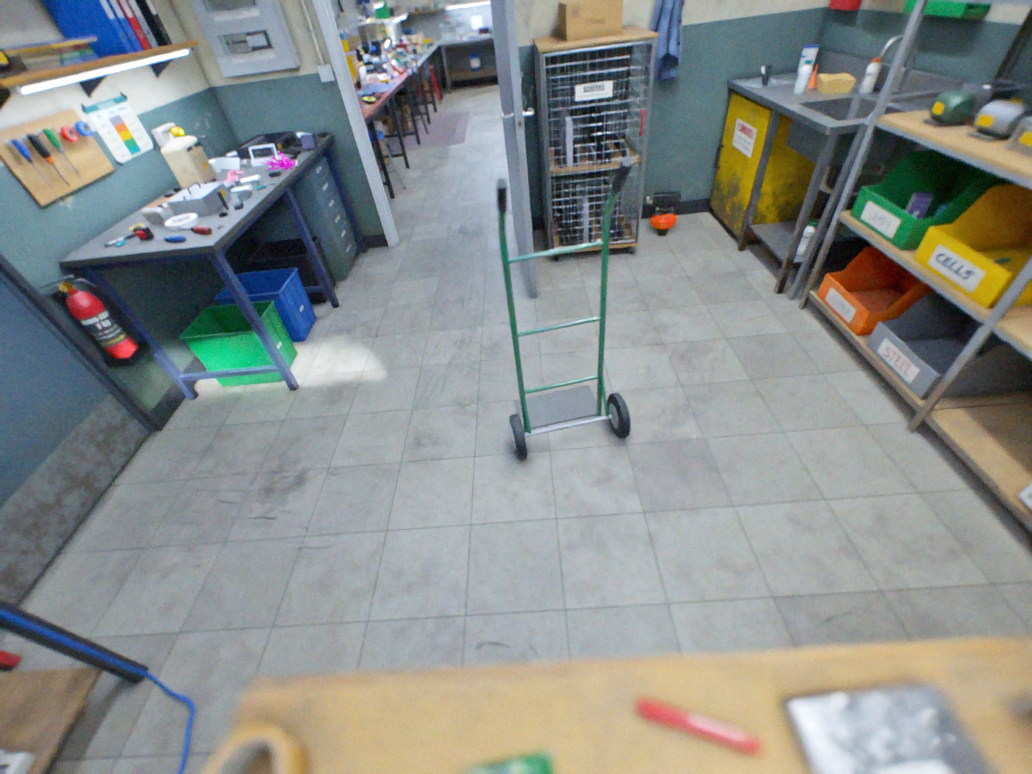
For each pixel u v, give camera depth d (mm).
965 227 1668
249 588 1613
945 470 1673
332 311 2989
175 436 2245
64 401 1871
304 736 565
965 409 1722
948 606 1343
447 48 8487
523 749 533
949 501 1583
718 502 1672
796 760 502
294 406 2320
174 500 1945
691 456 1837
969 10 1821
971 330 1949
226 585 1630
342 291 3179
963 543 1473
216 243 1842
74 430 1899
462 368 2407
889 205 1843
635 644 1354
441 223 3902
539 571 1549
